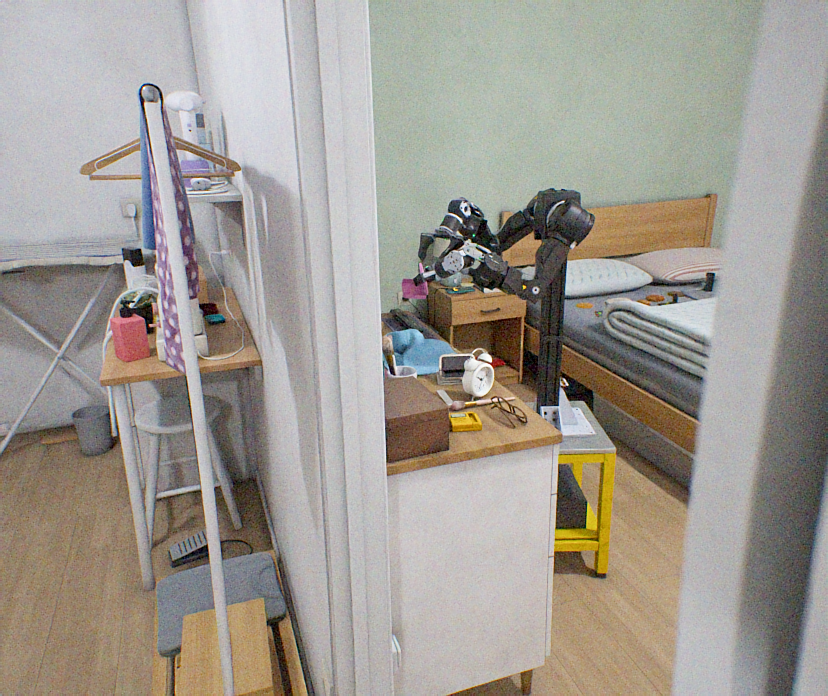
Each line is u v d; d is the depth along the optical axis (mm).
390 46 3416
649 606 2140
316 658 1661
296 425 1522
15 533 2599
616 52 3828
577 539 2230
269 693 1573
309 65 1005
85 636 2087
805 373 254
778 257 239
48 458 3136
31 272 3202
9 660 2023
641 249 4232
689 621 310
